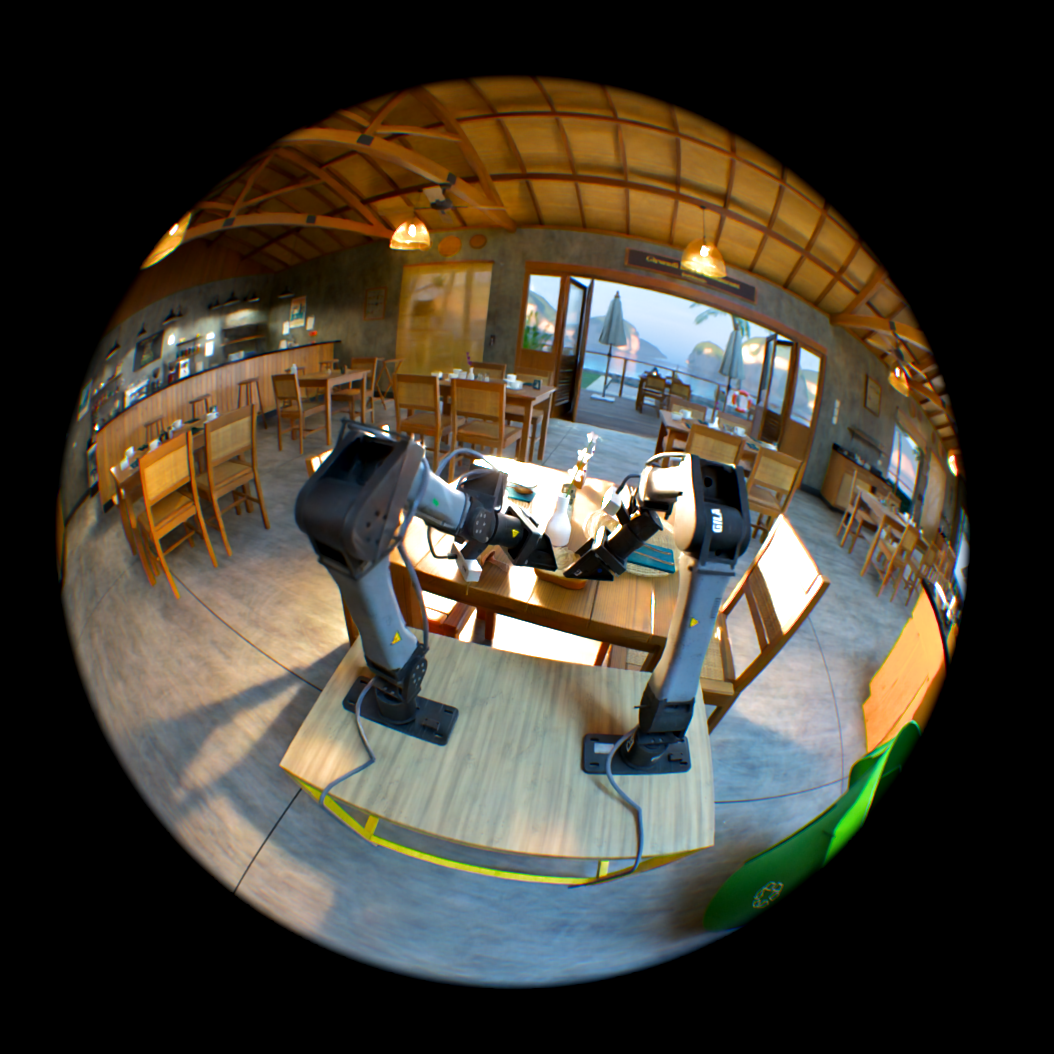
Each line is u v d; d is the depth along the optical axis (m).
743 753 1.081
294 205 2.882
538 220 3.891
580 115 1.205
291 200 2.692
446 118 1.319
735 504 0.429
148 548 1.381
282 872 0.463
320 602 1.666
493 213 3.281
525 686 0.624
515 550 0.697
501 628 1.692
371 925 0.389
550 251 4.143
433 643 0.690
